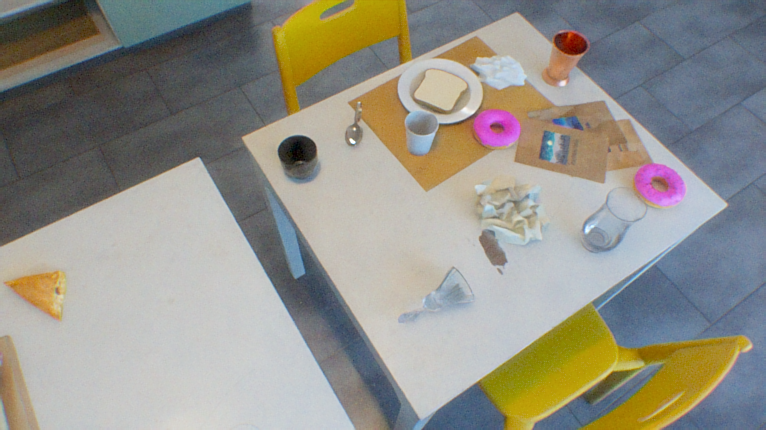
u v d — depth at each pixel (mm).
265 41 2342
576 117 1203
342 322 1718
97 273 982
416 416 890
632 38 2423
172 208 1056
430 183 1103
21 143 2030
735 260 1874
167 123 2099
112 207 1053
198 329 936
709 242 1907
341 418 870
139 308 952
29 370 892
